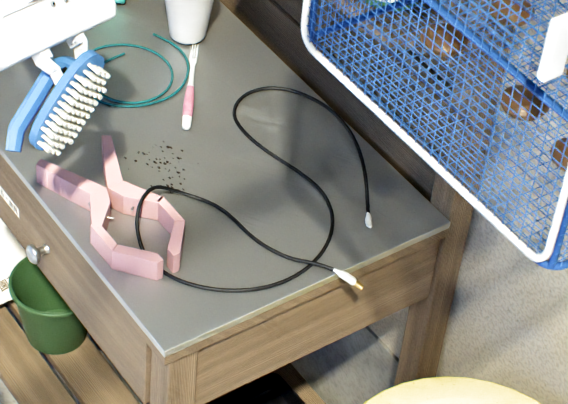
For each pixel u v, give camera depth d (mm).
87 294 2147
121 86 2340
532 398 2151
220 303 2037
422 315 2334
